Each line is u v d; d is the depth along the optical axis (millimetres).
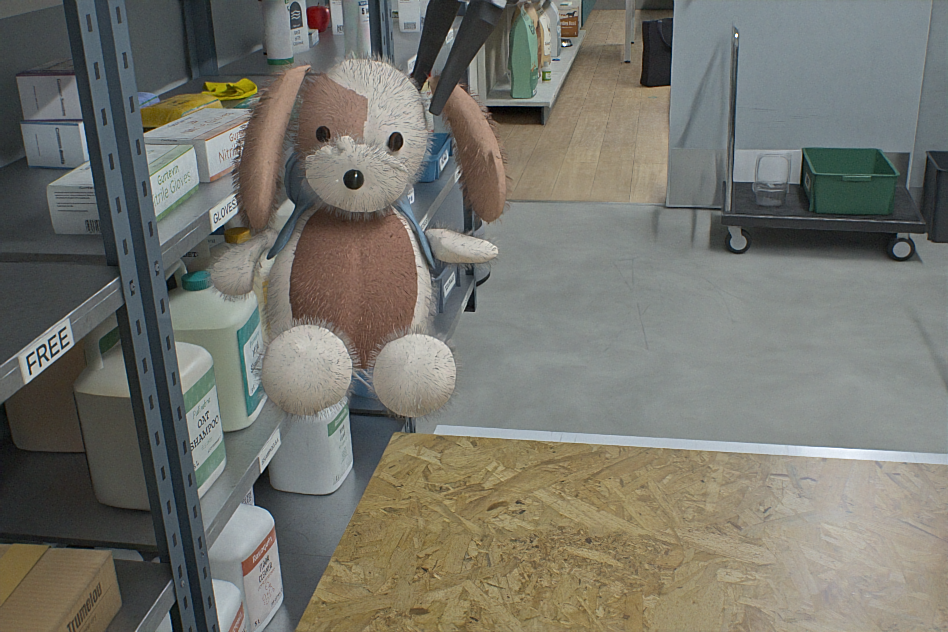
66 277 1203
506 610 1030
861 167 4254
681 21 4330
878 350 3252
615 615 1018
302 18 2682
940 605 1015
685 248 4167
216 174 1571
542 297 3734
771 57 4326
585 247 4211
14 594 1207
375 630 1008
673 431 2824
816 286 3757
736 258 4046
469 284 3537
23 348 1022
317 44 2818
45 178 1615
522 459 1294
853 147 4413
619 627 1002
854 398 2966
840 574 1065
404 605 1041
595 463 1280
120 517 1503
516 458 1296
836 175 3900
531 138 5941
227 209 1495
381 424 2656
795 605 1023
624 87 7245
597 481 1242
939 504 1175
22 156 1777
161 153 1463
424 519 1180
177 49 2337
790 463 1266
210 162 1551
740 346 3308
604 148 5684
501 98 6304
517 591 1057
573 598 1044
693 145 4521
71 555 1276
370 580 1080
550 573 1082
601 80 7506
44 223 1399
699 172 4561
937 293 3665
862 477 1232
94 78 1124
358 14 2398
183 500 1396
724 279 3845
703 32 4332
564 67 7231
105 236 1223
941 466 1249
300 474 2342
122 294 1210
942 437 2750
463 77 3356
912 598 1026
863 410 2900
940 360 3174
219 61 2564
